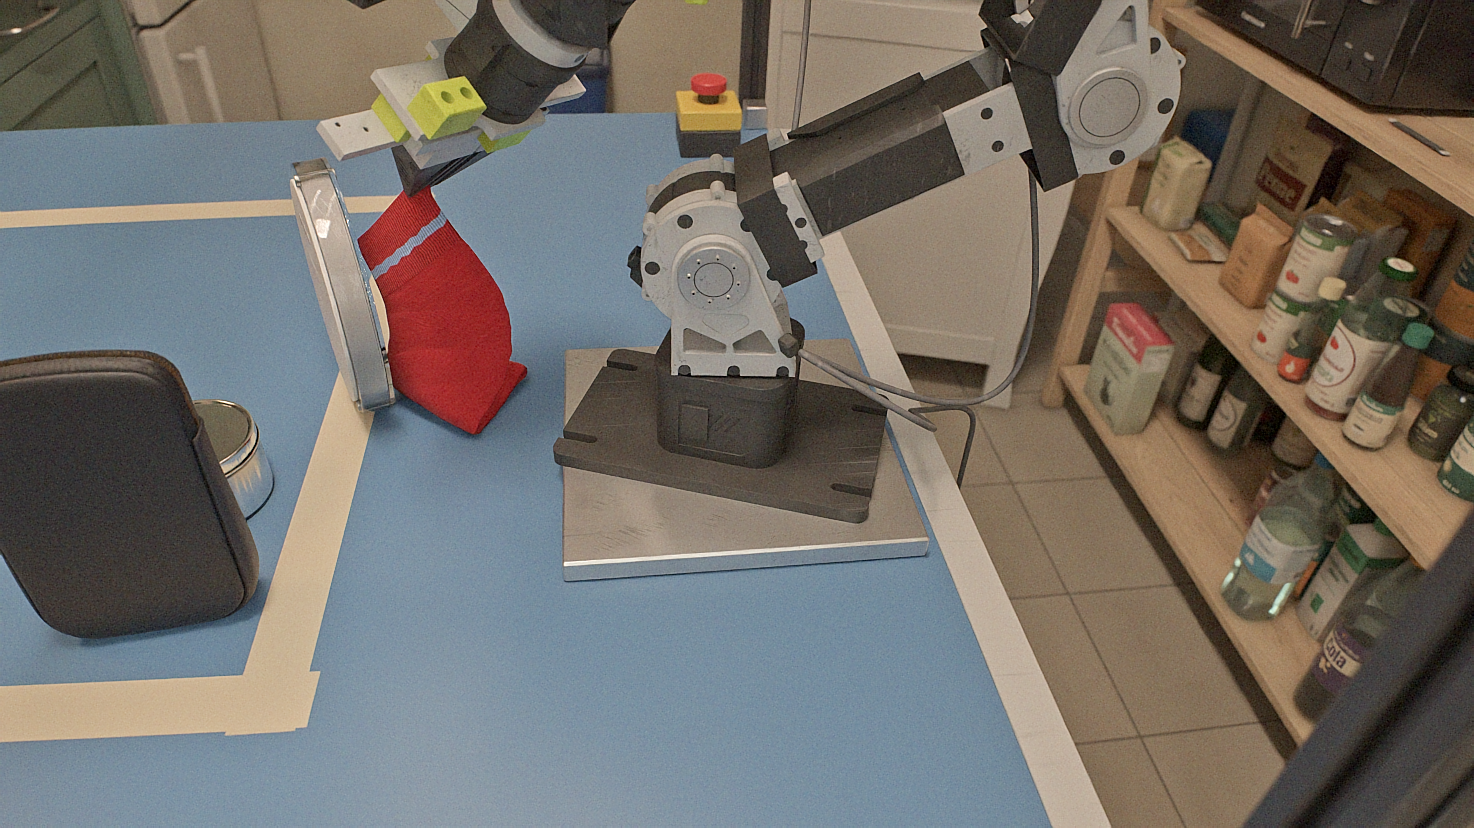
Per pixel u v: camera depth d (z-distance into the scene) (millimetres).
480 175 1012
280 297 806
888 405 561
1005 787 475
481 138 529
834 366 576
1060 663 1585
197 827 437
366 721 488
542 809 455
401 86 478
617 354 713
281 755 470
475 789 462
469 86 484
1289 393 1366
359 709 494
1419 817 213
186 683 499
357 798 454
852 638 546
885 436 666
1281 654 1464
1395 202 1549
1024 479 1952
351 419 681
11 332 750
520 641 534
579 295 828
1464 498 1186
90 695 489
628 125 1139
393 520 604
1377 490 1202
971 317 2020
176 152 1035
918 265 1968
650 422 651
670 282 549
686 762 479
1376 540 1373
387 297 638
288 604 546
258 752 470
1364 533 1389
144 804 444
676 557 569
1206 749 1462
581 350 733
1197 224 1796
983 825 458
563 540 575
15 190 952
